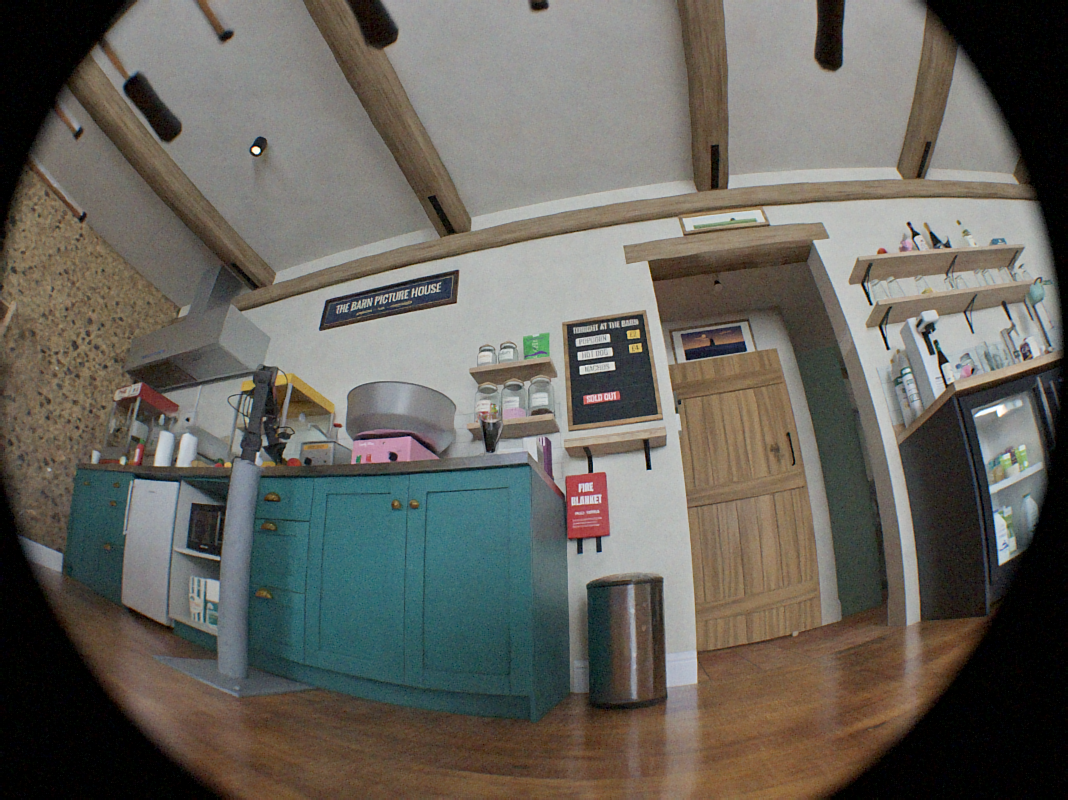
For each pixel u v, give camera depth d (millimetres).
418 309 2874
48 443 2155
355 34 1780
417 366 2690
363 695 1365
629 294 2550
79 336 2606
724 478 2990
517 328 2633
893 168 2478
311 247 3329
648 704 1282
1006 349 1495
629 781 624
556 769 736
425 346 2742
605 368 2361
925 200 2288
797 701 917
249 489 1527
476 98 2352
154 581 1749
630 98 2341
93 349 2757
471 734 1027
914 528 1529
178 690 804
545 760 802
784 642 2120
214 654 1498
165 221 2870
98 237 2803
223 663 1165
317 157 2615
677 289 3410
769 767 534
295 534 1681
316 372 2887
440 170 2675
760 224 2519
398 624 1419
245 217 2980
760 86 2163
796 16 1709
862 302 2137
